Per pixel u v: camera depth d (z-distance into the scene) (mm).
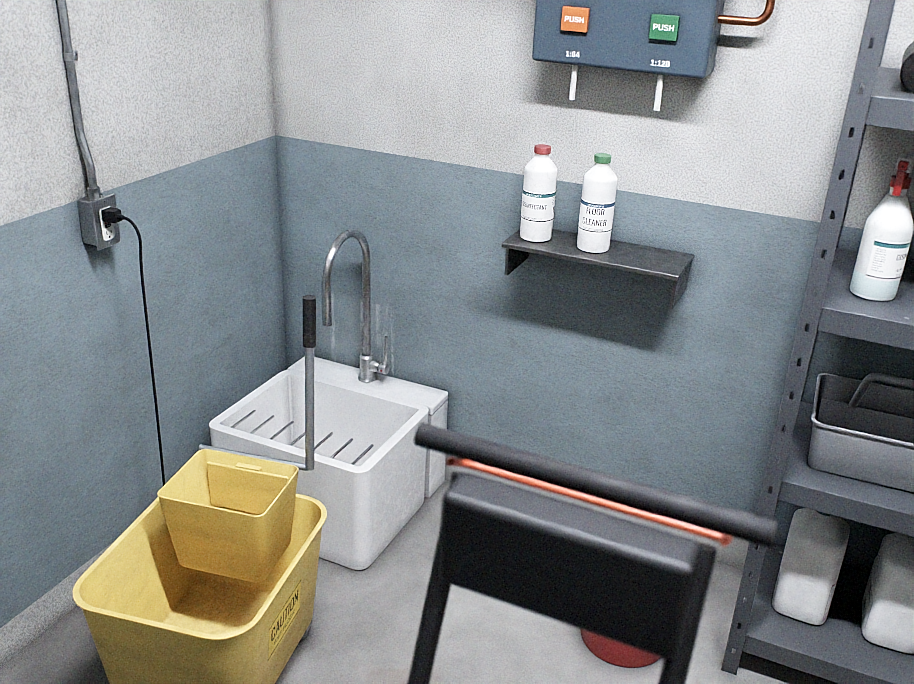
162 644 1764
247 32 2403
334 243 2398
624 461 2537
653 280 2297
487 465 1120
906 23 1856
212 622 2136
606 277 2348
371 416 2681
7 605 2072
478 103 2315
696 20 1919
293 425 2828
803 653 2069
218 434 2456
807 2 1917
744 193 2121
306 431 2022
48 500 2117
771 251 2145
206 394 2582
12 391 1953
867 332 1735
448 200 2458
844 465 1933
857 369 2166
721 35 2012
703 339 2301
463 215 2456
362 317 2732
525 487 2718
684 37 1942
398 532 2586
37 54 1827
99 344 2157
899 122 1576
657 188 2204
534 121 2270
